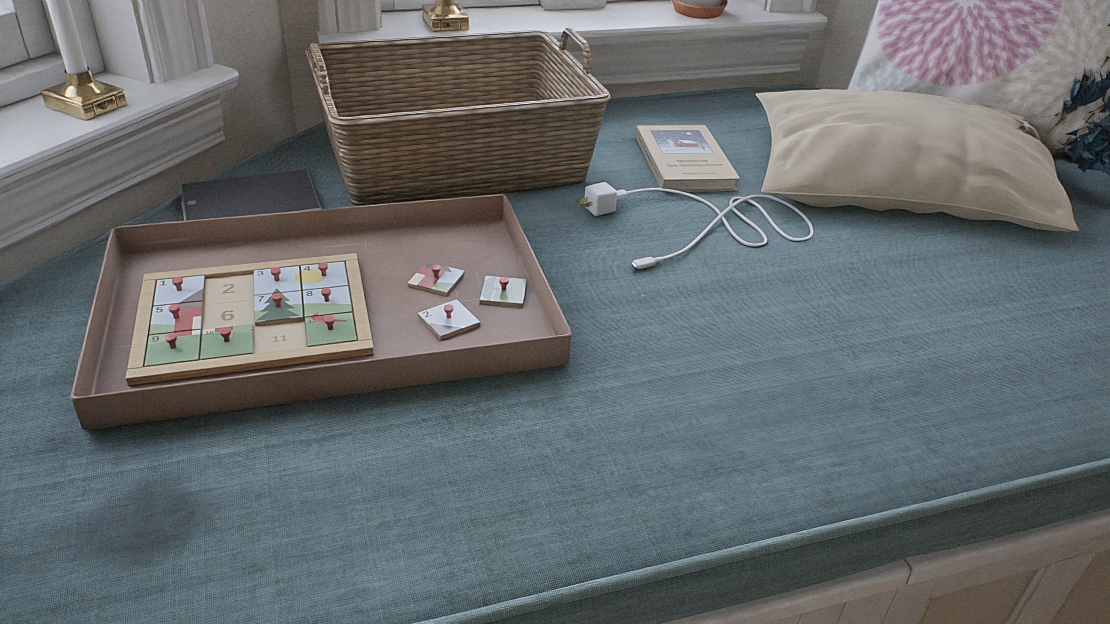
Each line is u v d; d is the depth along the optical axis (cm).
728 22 144.8
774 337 95.1
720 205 119.0
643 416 84.6
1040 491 81.3
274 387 80.7
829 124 119.7
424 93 131.4
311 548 70.0
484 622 65.6
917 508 77.1
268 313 91.3
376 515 73.0
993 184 114.5
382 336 90.9
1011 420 86.8
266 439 78.8
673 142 129.9
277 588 66.9
